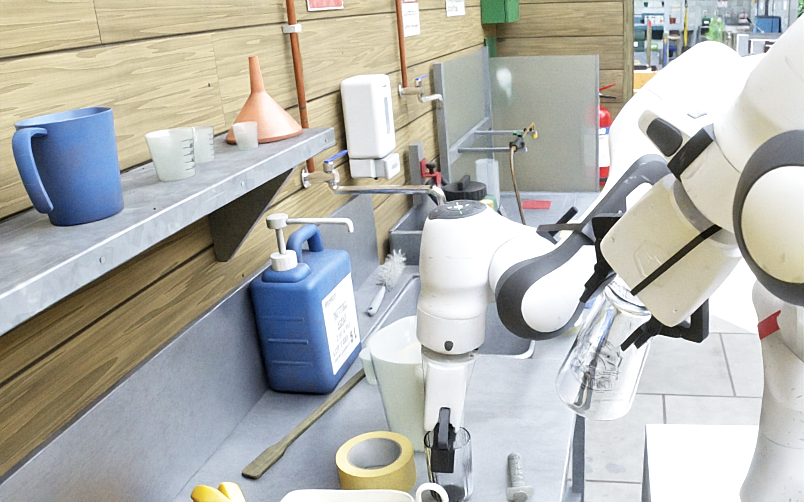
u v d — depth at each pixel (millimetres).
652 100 805
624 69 3538
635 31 14690
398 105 2080
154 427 976
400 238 1950
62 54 790
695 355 3214
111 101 883
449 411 905
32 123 681
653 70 12141
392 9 1984
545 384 1302
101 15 851
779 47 443
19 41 724
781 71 438
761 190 376
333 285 1284
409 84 2174
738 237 401
